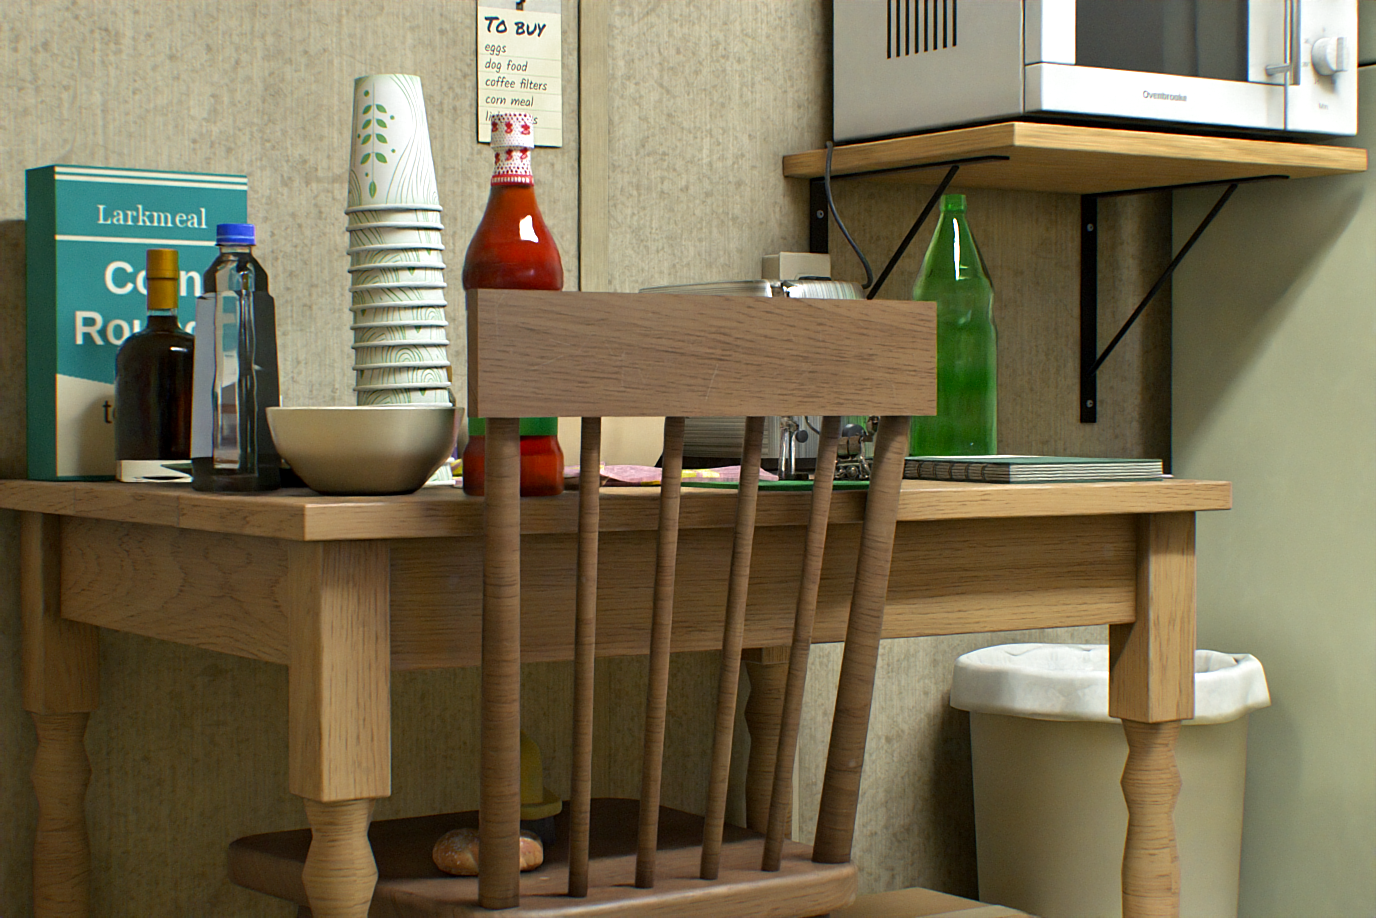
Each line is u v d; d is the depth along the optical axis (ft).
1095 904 8.907
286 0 8.191
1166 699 7.308
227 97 8.085
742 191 9.188
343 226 8.317
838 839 6.598
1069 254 10.060
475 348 5.768
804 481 6.909
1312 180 9.451
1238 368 9.783
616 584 6.342
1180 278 10.043
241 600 6.366
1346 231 9.314
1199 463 9.967
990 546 7.011
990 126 8.286
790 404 6.236
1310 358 9.470
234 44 8.095
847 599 6.741
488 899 6.017
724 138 9.141
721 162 9.135
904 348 6.476
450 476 6.727
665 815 7.378
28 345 7.549
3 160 7.689
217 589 6.497
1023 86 8.354
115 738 7.918
